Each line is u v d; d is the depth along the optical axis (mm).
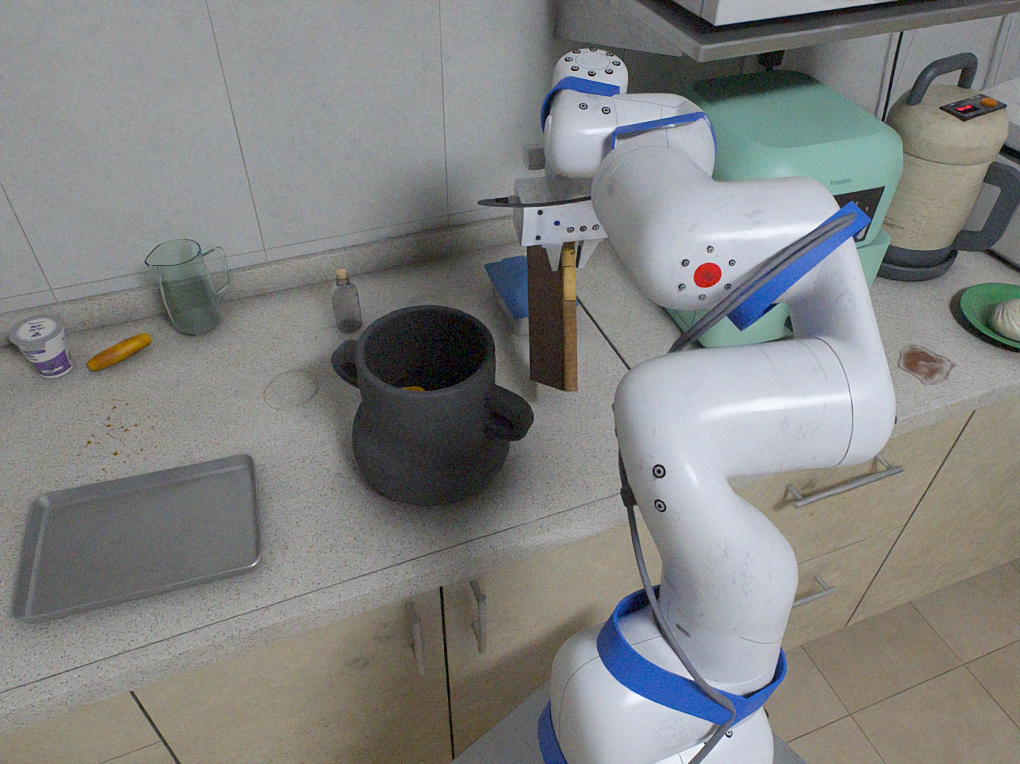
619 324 1218
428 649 1048
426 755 1264
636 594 560
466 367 976
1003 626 1770
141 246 1147
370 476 923
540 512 950
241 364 1133
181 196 1122
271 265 1229
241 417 1056
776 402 465
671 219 495
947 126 1154
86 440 1021
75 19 939
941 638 1744
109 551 895
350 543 912
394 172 1223
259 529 898
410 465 891
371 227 1270
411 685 1094
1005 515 1565
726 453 466
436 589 961
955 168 1182
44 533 911
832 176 992
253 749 1042
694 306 521
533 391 1104
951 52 1504
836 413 468
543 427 1054
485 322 1215
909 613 1787
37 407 1062
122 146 1049
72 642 817
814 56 1387
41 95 976
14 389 1087
